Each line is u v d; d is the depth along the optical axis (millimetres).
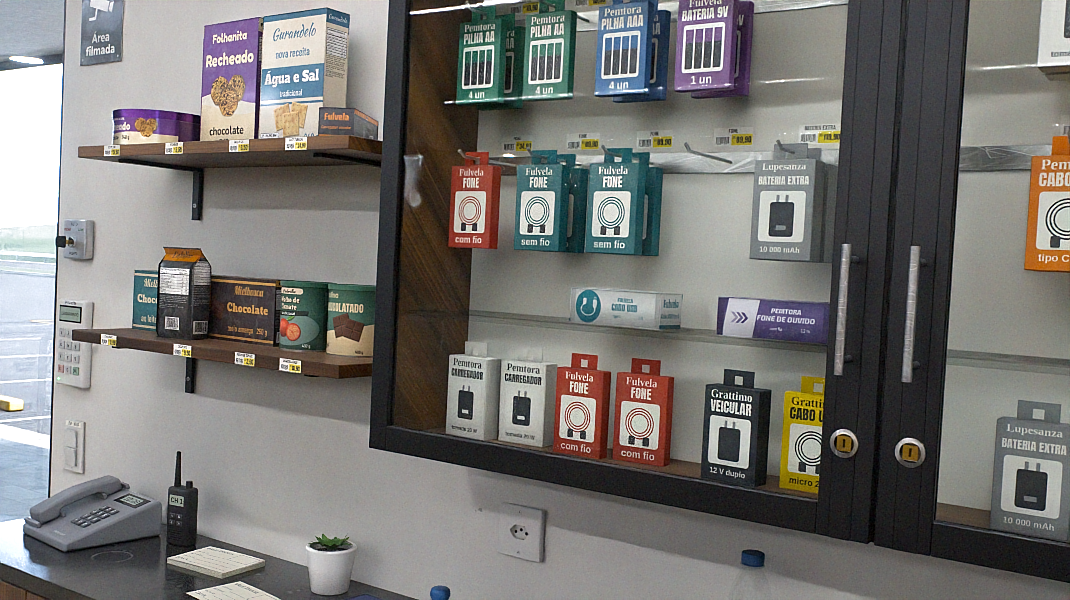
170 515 2050
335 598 1782
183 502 2038
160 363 2222
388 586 1847
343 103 1830
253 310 1905
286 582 1856
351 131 1665
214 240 2118
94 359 2361
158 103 2224
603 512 1592
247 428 2062
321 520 1943
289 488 1993
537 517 1646
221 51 1951
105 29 2327
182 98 2177
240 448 2074
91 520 2042
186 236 2170
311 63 1806
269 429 2025
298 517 1979
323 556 1781
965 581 1292
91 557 1945
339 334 1753
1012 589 1262
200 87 2143
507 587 1697
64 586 1773
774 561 1435
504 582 1700
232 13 2085
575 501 1621
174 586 1803
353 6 1893
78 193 2396
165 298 1946
